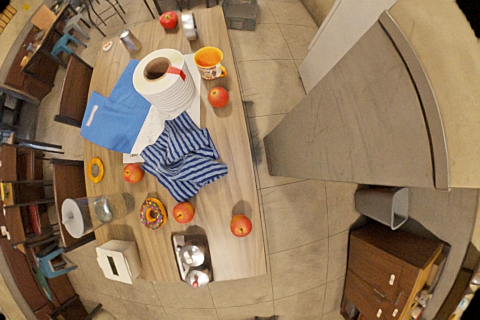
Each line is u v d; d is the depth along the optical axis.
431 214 0.474
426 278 0.283
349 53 0.222
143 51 0.485
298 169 0.635
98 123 0.463
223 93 0.410
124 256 0.360
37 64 0.802
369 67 0.187
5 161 0.373
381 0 0.213
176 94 0.366
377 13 0.278
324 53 0.762
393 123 0.172
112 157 0.459
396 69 0.133
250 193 0.455
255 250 0.444
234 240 0.446
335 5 0.473
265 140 1.110
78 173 0.449
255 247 0.444
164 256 0.440
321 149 0.434
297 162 0.636
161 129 0.464
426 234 0.486
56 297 0.680
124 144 0.458
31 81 0.793
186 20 0.378
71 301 0.857
